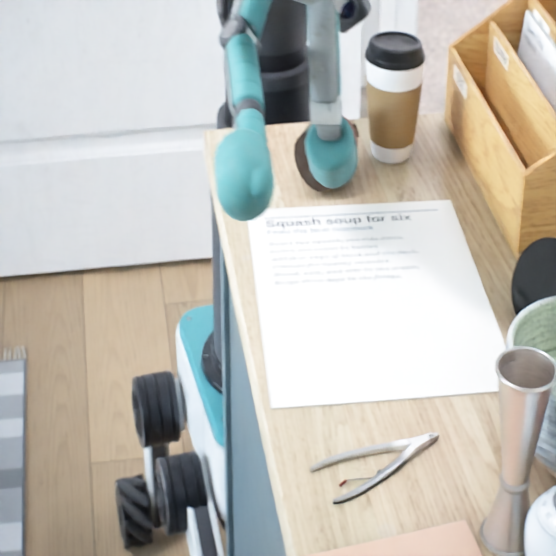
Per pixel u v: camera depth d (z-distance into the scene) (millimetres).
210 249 2733
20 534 2035
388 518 892
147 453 1981
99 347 2486
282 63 1545
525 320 947
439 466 939
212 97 2603
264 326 1077
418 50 1277
